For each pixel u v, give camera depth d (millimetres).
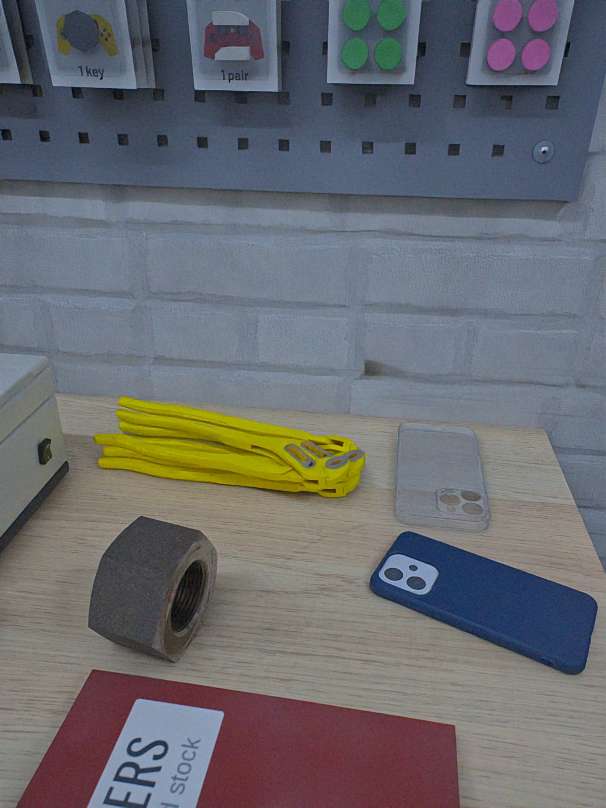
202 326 692
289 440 601
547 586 468
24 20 566
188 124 586
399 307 655
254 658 419
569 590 465
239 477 584
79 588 473
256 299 671
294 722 360
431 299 646
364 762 341
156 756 342
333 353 687
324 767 338
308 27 540
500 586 467
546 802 342
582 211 592
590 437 694
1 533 497
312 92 561
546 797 345
